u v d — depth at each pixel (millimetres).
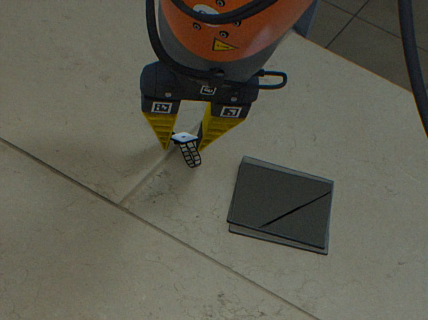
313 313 825
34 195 848
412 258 896
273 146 960
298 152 962
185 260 834
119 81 977
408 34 331
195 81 737
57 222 832
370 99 1047
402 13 327
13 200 839
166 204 875
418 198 954
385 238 906
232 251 853
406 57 337
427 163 994
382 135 1009
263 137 966
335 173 953
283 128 982
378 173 967
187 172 909
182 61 708
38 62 970
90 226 837
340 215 914
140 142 923
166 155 918
